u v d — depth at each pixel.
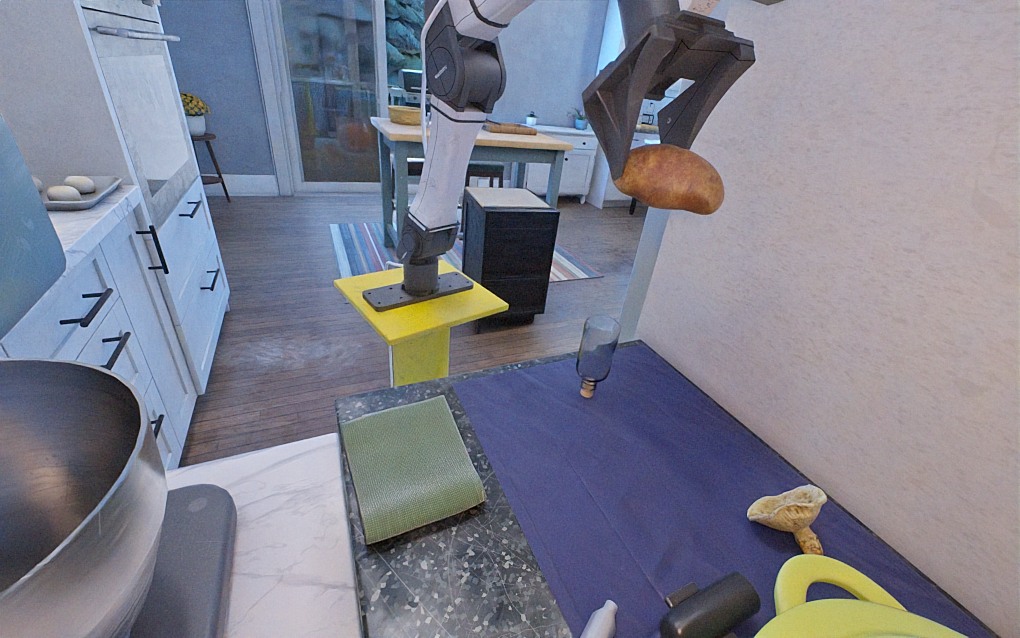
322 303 2.351
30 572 0.159
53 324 0.776
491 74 0.543
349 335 2.111
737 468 0.425
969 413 0.315
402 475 0.362
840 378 0.392
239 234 3.059
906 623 0.212
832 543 0.363
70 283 0.831
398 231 2.582
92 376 0.261
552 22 4.310
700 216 0.512
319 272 2.680
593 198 5.112
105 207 0.977
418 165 3.043
